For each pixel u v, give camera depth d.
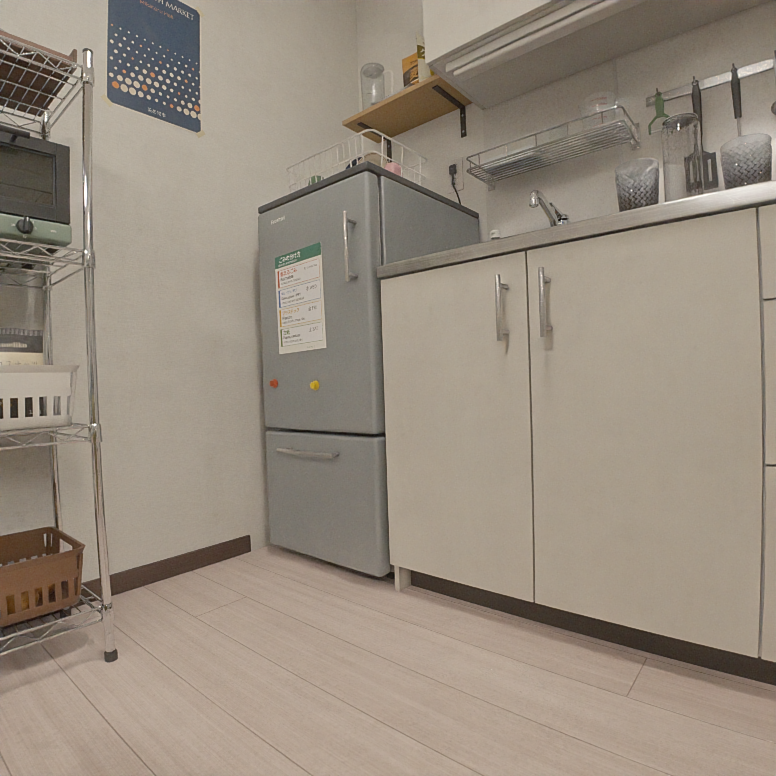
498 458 1.068
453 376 1.134
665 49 1.316
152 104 1.395
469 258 1.084
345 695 0.857
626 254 0.883
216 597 1.281
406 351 1.219
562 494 0.978
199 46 1.507
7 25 1.111
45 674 0.922
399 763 0.692
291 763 0.696
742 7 1.181
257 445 1.673
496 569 1.080
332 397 1.367
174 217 1.452
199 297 1.515
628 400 0.892
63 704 0.830
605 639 0.998
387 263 1.315
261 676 0.921
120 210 1.331
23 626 1.118
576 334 0.949
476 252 1.071
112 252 1.316
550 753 0.696
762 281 0.752
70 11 1.219
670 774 0.639
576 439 0.957
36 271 1.075
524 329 1.018
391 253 1.328
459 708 0.811
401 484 1.246
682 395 0.833
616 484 0.910
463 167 1.763
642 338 0.872
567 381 0.964
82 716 0.799
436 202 1.496
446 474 1.157
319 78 1.902
